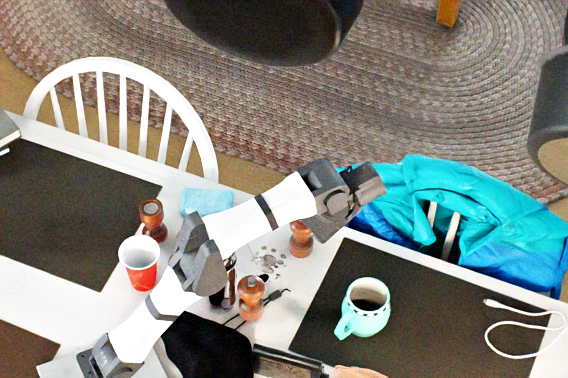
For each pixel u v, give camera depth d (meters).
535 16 3.842
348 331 2.238
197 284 1.940
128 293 2.341
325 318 2.297
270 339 2.273
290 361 2.129
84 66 2.543
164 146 2.612
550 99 1.213
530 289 2.376
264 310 2.313
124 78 2.537
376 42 3.773
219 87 3.662
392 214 2.437
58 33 3.819
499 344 2.253
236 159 3.501
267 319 2.301
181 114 2.515
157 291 2.011
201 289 1.958
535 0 3.890
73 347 2.268
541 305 2.306
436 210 2.465
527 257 2.326
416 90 3.647
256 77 3.686
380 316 2.199
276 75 3.691
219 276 1.952
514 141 3.516
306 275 2.360
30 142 2.577
